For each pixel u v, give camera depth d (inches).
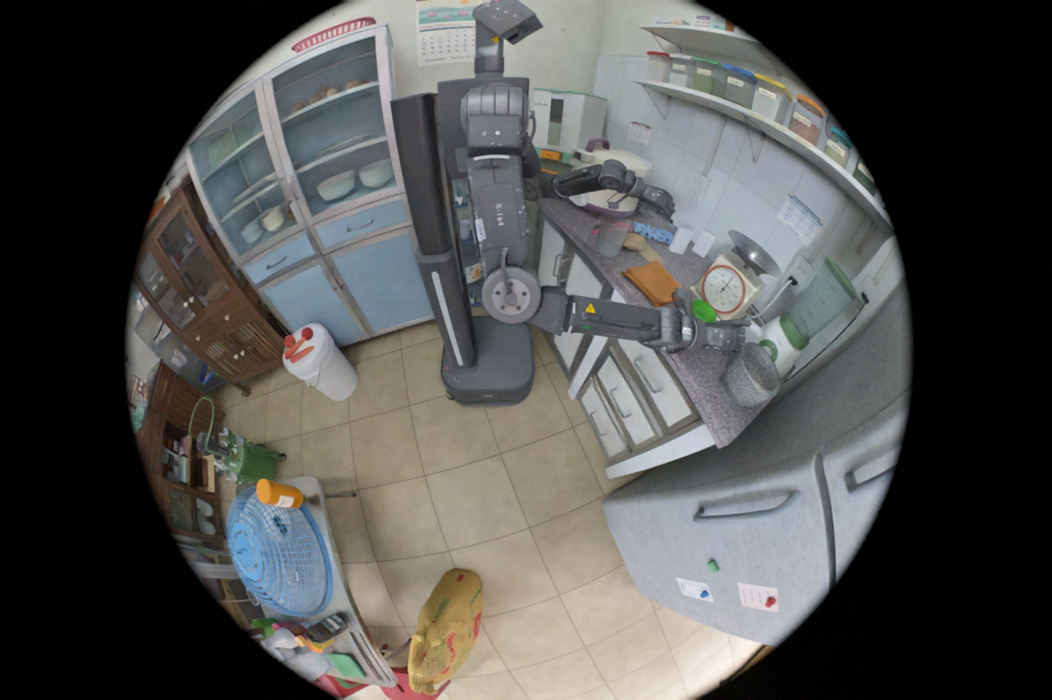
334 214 29.57
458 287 30.50
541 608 29.73
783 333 16.70
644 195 21.09
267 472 33.27
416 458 45.34
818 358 17.10
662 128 27.85
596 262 29.57
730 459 18.52
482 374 45.47
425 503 40.57
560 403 53.29
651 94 24.69
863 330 9.25
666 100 23.14
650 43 15.84
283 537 18.63
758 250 20.19
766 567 7.11
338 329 49.03
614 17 14.88
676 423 24.00
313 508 22.92
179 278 14.96
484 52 9.86
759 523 9.16
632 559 29.07
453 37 19.09
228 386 47.67
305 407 48.50
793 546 5.59
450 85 10.30
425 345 60.08
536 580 33.25
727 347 15.33
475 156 11.47
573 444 48.42
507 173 11.91
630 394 32.04
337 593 16.48
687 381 20.53
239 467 25.45
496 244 13.89
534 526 39.36
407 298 51.01
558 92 26.62
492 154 11.20
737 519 9.90
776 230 18.96
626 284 26.03
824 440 6.54
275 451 37.94
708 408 18.32
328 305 42.91
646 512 24.50
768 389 15.19
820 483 5.45
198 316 23.27
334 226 31.35
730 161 20.50
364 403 50.82
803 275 16.55
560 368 57.99
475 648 23.48
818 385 13.67
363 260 39.23
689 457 33.74
